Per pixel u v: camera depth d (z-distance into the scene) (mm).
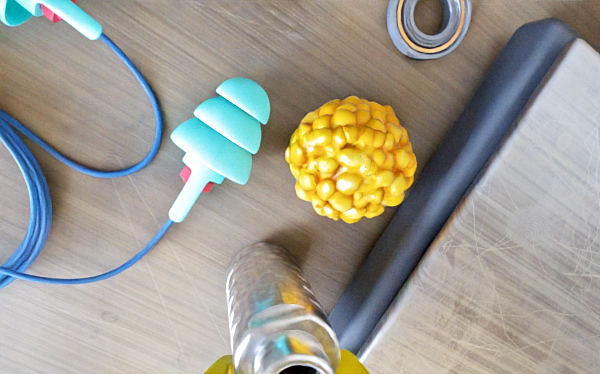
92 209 189
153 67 179
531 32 176
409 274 184
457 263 176
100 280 190
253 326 139
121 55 171
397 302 179
